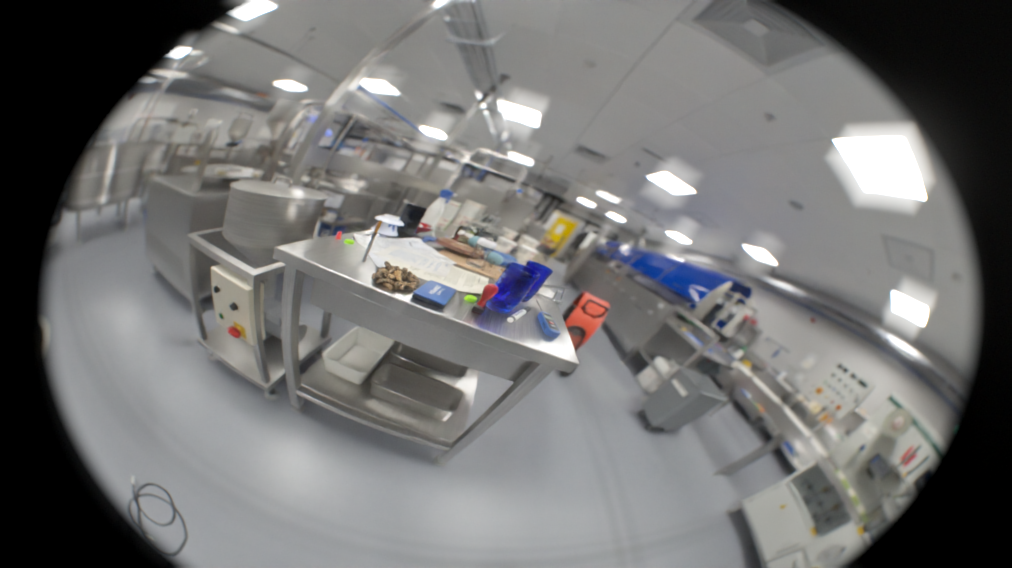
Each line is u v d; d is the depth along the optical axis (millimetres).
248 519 232
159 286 665
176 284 671
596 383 2129
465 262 909
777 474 1397
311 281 1698
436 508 658
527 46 915
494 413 667
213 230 501
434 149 6131
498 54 1112
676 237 6200
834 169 582
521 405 1492
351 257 550
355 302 568
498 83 1404
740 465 1201
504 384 1631
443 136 5118
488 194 2119
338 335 1350
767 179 1355
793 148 748
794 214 1511
